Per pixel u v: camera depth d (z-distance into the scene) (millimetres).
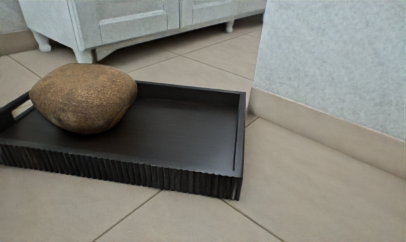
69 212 401
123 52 1013
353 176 492
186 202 426
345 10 446
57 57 941
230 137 553
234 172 410
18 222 383
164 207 416
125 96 514
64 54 969
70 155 433
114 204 417
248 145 558
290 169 501
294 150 550
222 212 413
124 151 502
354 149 528
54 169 461
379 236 388
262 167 503
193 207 418
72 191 435
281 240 378
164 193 440
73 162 442
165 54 1014
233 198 429
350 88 493
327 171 501
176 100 679
